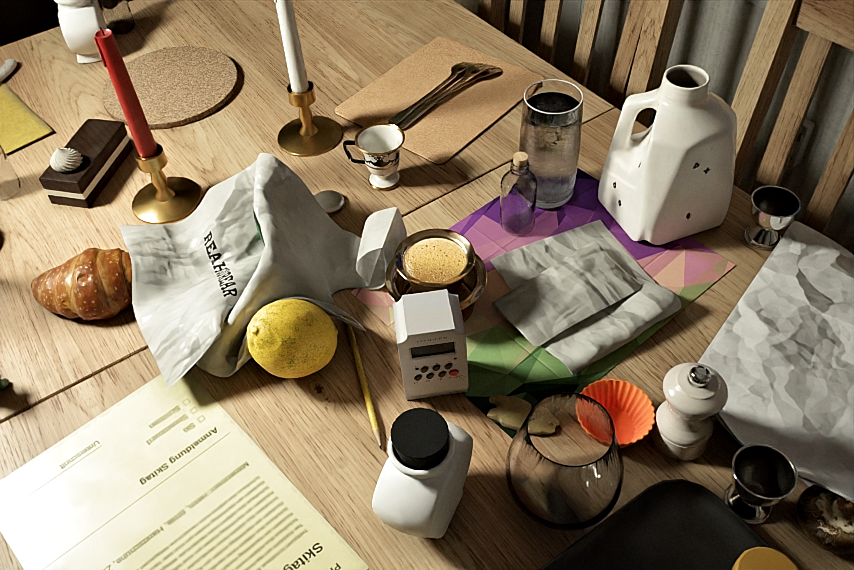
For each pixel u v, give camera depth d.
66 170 0.967
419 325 0.699
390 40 1.208
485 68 1.114
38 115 1.127
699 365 0.667
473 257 0.800
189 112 1.095
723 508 0.671
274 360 0.745
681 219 0.870
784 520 0.678
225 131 1.079
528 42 2.230
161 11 1.301
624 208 0.889
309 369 0.767
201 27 1.262
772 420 0.740
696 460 0.719
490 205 0.954
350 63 1.172
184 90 1.131
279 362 0.746
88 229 0.964
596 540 0.663
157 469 0.742
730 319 0.820
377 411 0.772
